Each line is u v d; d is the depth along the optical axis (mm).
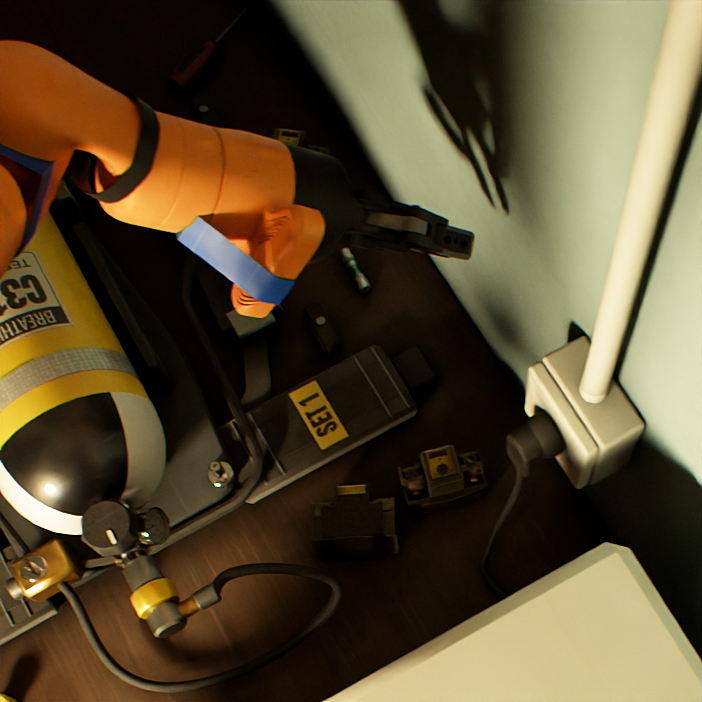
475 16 639
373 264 1079
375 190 1097
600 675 689
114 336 925
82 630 997
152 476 903
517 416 1045
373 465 1033
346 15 883
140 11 1147
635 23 477
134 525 852
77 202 1030
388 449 1037
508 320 949
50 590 953
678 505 800
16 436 838
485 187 805
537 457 797
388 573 1011
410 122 888
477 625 699
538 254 780
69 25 1143
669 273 596
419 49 765
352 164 1104
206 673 990
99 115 544
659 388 707
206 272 1044
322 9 940
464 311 1068
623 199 597
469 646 692
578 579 702
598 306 727
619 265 578
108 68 1130
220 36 1121
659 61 422
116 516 845
